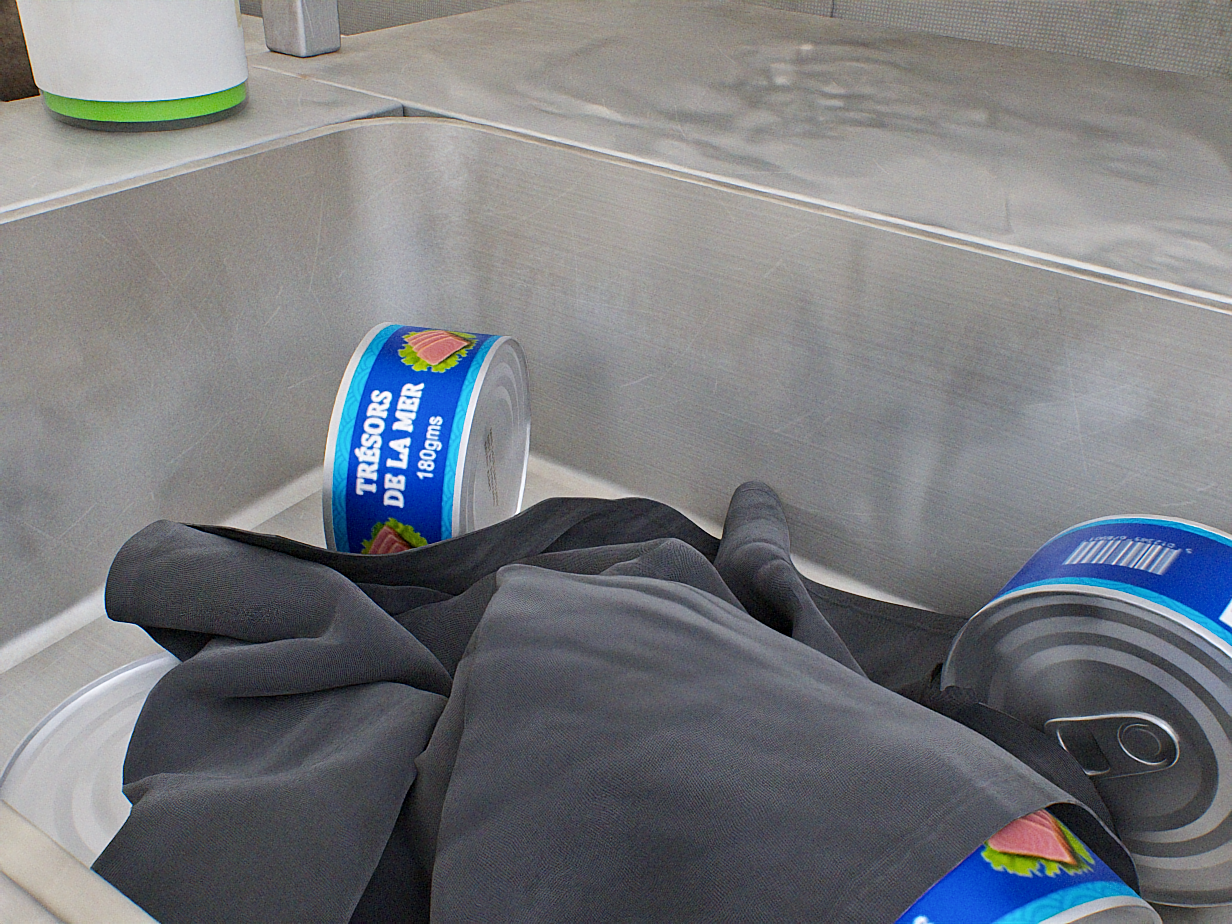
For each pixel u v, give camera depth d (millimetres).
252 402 384
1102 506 318
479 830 191
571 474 424
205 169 346
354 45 492
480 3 826
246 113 392
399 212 411
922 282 324
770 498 368
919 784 188
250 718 255
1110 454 312
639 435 402
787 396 363
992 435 329
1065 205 346
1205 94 485
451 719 213
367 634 252
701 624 224
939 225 325
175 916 190
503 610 217
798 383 359
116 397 340
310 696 257
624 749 193
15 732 305
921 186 356
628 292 383
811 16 603
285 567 261
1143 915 191
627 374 395
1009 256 309
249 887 196
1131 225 332
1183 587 243
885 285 331
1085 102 463
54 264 313
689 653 212
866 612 362
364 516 313
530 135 388
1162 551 255
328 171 387
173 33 352
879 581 368
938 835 180
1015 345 316
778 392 364
